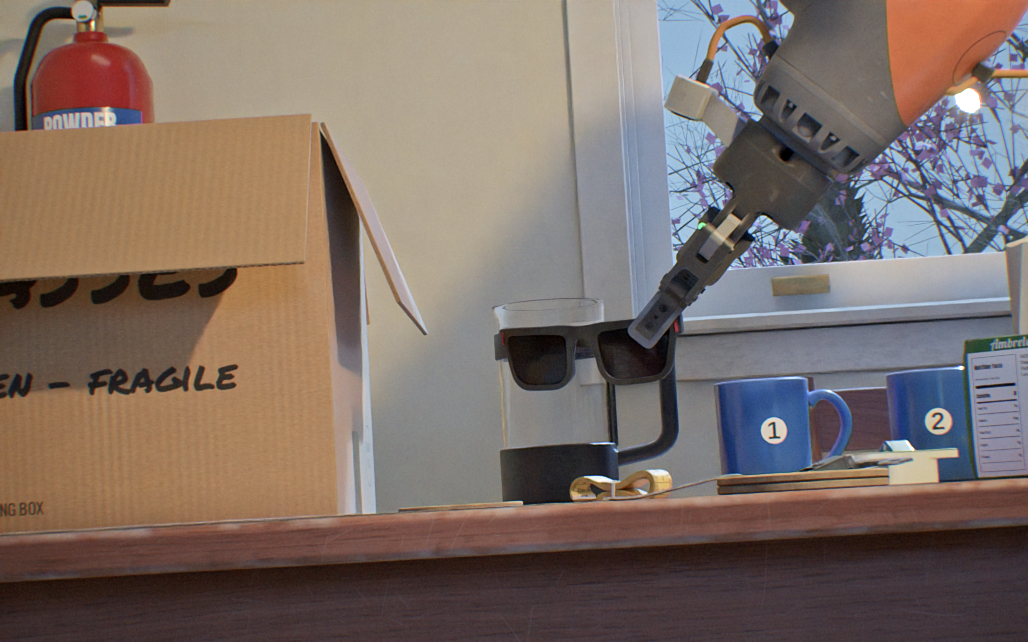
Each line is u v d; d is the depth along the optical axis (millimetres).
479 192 2520
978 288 2499
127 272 1444
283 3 2559
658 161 2540
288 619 1095
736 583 1081
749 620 1079
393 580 1093
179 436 1522
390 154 2532
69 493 1520
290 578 1097
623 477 2476
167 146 1523
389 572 1094
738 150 1417
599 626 1084
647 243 2531
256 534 1043
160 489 1518
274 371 1524
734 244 1385
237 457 1519
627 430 2481
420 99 2536
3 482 1522
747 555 1082
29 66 2464
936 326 2456
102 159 1519
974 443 1104
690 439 2475
